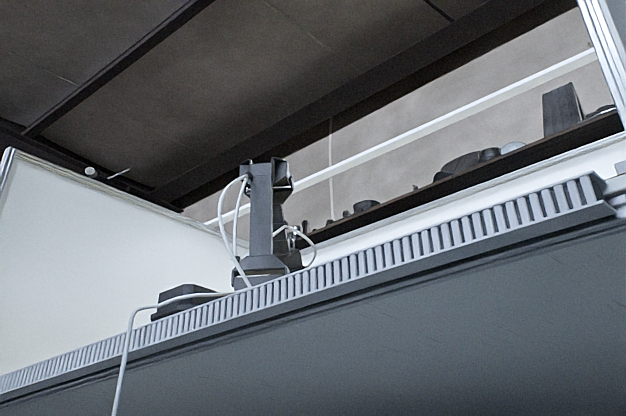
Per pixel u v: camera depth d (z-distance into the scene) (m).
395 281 0.795
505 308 0.942
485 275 0.837
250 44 4.283
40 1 4.087
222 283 2.395
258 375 1.253
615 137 1.953
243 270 1.238
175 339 0.977
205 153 5.336
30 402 1.290
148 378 1.260
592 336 1.051
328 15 4.059
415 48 3.999
